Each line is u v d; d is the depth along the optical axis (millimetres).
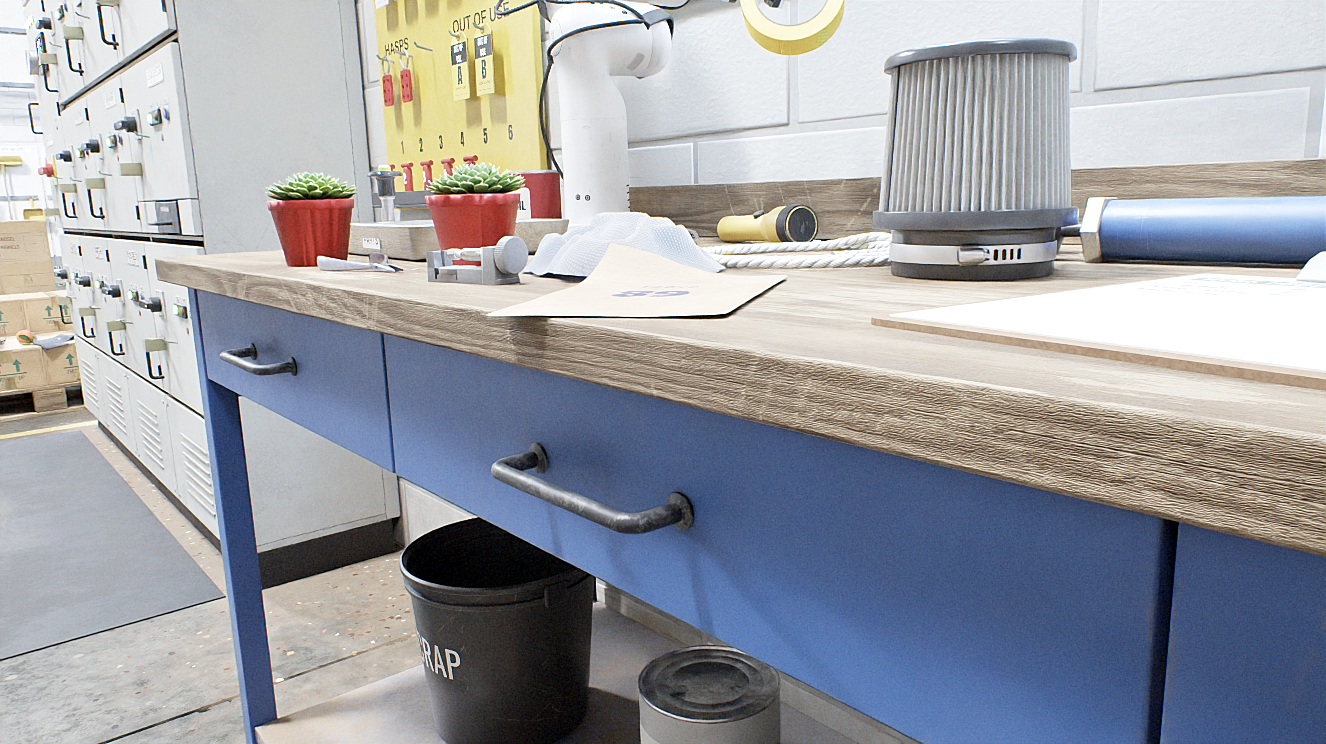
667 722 1021
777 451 417
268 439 2272
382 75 2170
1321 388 274
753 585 444
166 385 2607
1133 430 260
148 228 2485
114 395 3367
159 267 1227
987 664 347
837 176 1203
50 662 1969
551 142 1703
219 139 2112
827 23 946
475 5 1798
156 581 2372
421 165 1988
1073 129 956
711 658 1141
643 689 1074
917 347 367
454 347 584
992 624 343
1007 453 292
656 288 609
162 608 2210
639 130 1500
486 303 571
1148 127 900
